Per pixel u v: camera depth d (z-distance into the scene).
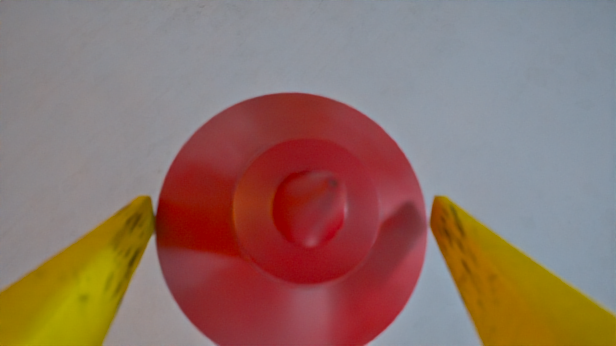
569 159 0.637
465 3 0.737
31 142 0.638
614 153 0.641
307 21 0.720
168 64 0.688
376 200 0.100
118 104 0.661
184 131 0.647
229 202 0.104
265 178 0.098
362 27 0.717
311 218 0.080
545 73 0.689
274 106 0.124
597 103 0.671
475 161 0.634
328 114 0.123
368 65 0.691
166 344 0.543
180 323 0.552
